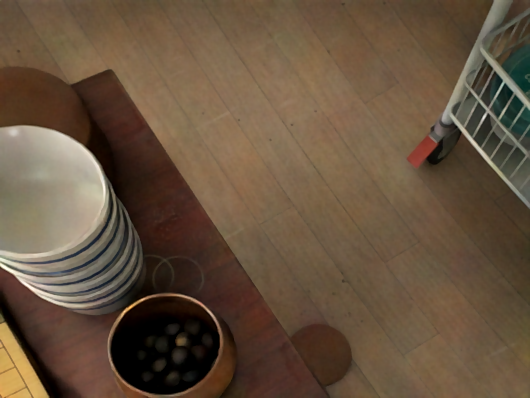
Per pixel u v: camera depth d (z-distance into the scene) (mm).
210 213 786
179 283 477
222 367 385
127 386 373
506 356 719
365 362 714
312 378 450
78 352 454
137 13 891
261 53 877
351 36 889
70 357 452
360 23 896
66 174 386
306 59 875
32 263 338
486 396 700
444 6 904
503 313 740
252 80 862
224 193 798
